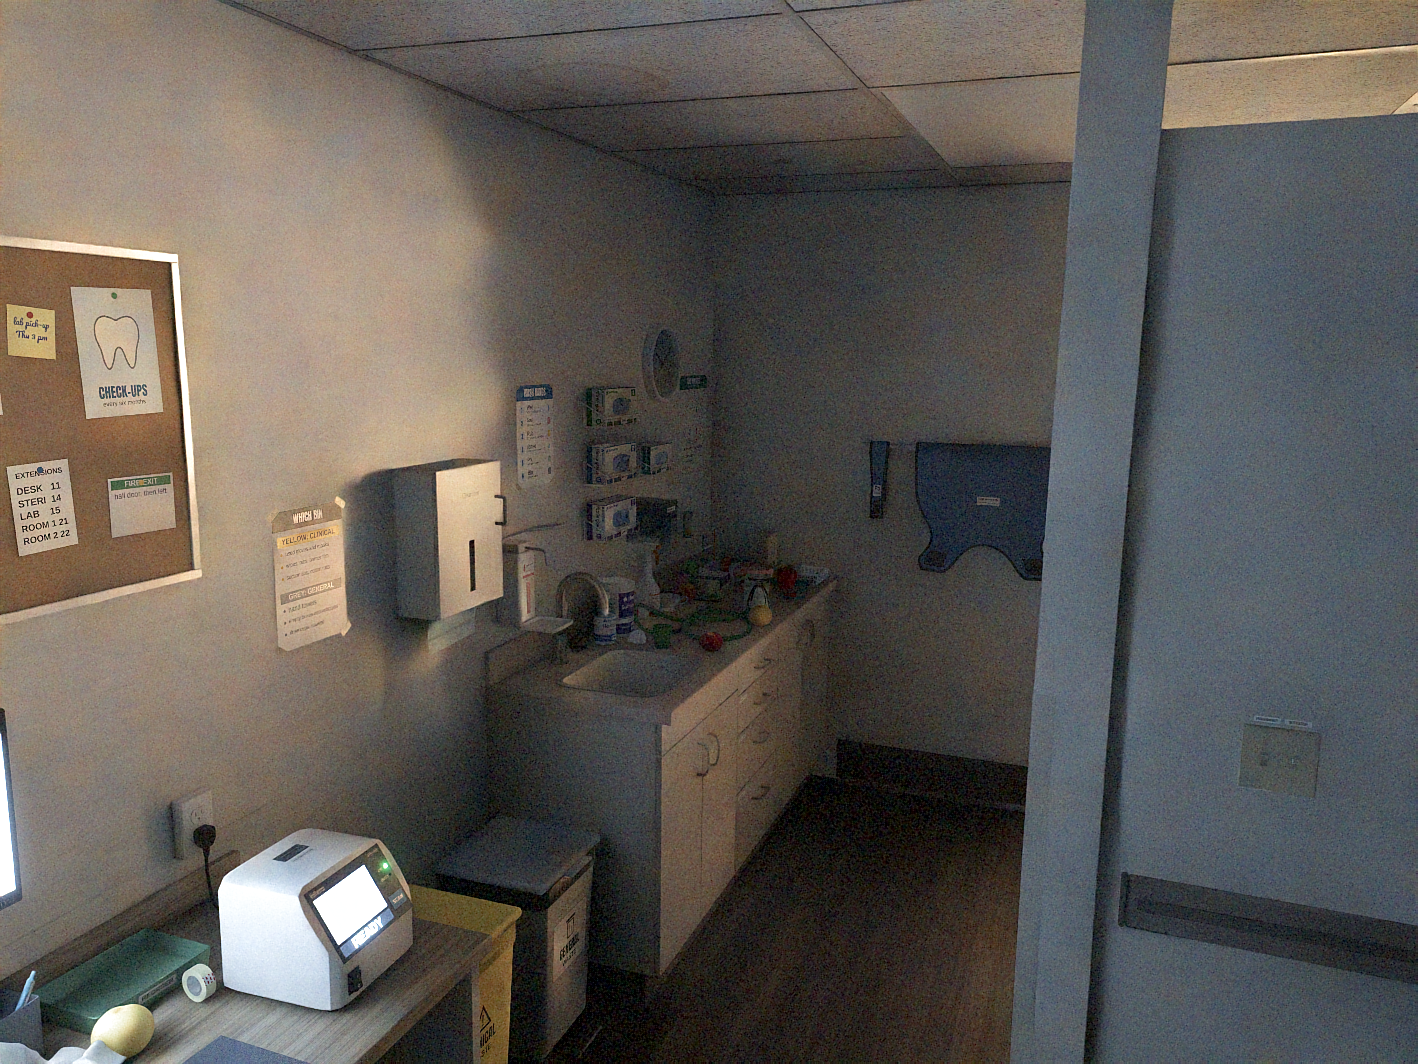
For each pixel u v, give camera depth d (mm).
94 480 1793
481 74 2480
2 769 1599
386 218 2457
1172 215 1759
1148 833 1931
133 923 1932
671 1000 3043
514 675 3096
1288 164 1693
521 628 2957
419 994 1791
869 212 4174
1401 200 1651
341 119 2298
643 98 2684
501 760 3021
